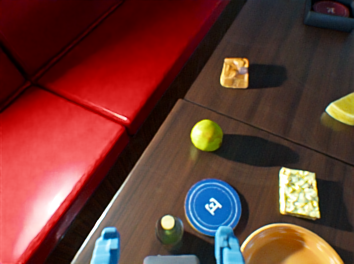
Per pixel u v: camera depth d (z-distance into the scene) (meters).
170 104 1.498
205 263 0.383
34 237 0.723
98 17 1.279
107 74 1.076
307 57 0.629
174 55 1.140
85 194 0.847
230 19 2.026
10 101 1.011
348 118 0.504
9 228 0.735
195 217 0.415
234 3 1.954
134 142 1.234
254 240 0.380
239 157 0.480
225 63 0.588
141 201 0.436
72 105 0.988
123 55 1.144
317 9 0.709
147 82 1.048
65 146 0.884
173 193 0.443
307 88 0.573
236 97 0.561
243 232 0.406
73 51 1.163
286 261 0.374
